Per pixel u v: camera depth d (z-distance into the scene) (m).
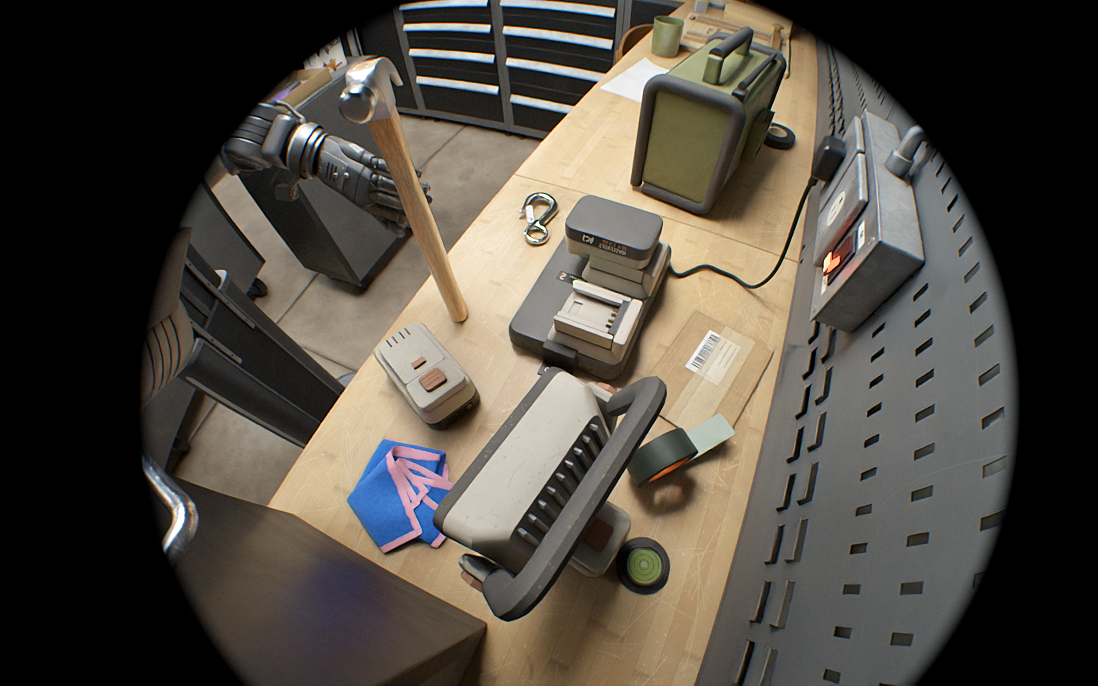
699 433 0.457
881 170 0.290
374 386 0.497
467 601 0.394
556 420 0.242
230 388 0.703
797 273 0.586
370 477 0.422
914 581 0.164
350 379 1.284
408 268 1.819
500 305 0.556
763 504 0.394
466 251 0.600
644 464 0.393
